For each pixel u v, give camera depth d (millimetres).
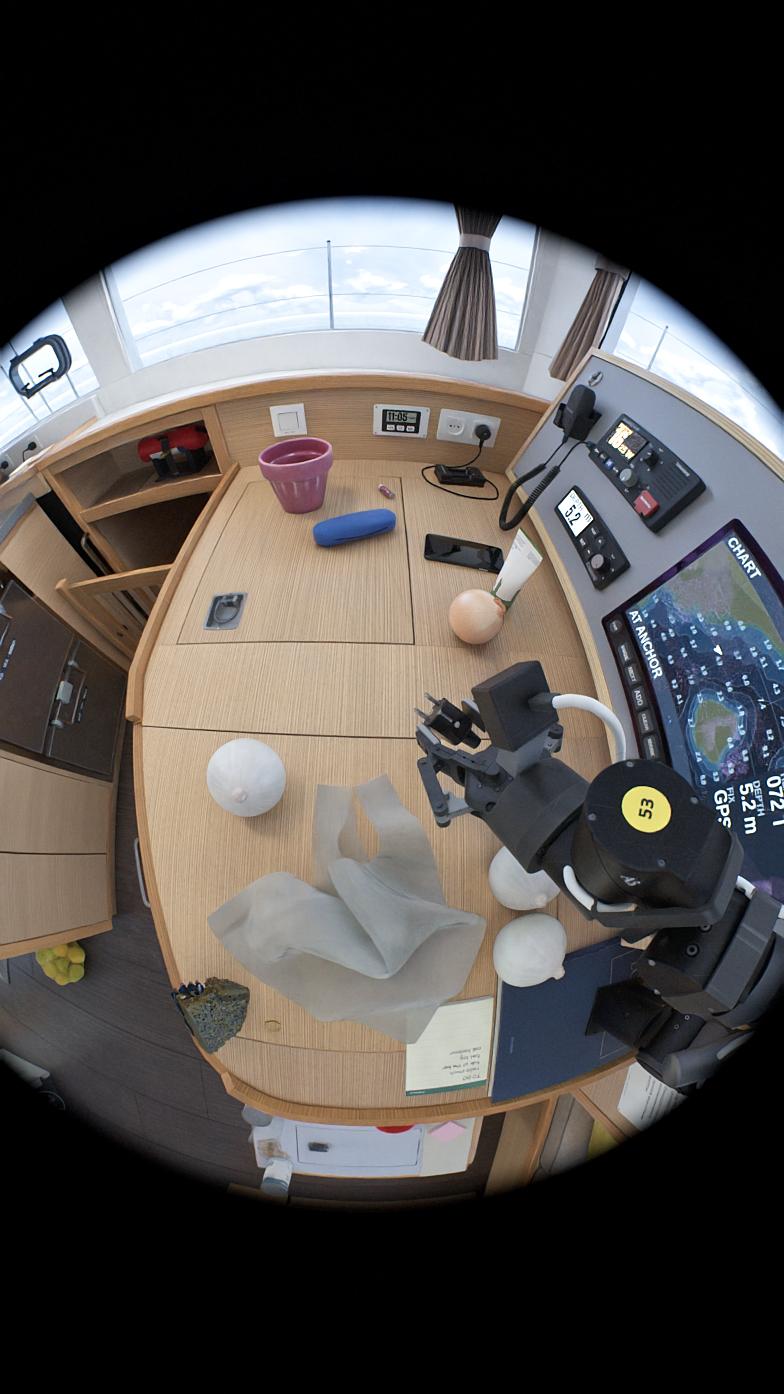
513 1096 178
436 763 262
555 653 438
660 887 81
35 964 693
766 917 51
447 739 300
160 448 647
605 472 305
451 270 259
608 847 94
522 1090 181
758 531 131
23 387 347
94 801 889
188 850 327
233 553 517
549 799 165
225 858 326
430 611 462
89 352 381
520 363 456
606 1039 198
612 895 103
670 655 247
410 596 492
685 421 170
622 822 99
